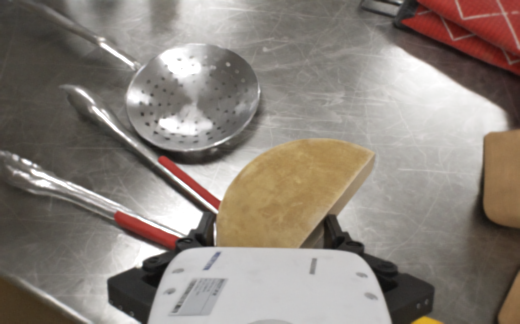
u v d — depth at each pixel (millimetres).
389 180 436
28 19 533
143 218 389
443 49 517
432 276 392
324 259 209
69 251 399
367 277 196
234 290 175
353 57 510
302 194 293
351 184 298
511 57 488
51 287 384
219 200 400
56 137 455
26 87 485
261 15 540
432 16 514
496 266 397
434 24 509
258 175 305
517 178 407
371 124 467
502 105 480
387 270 228
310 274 190
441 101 482
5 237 405
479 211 421
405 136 460
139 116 454
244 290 175
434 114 474
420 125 467
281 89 487
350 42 521
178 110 468
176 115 465
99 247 401
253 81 466
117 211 391
